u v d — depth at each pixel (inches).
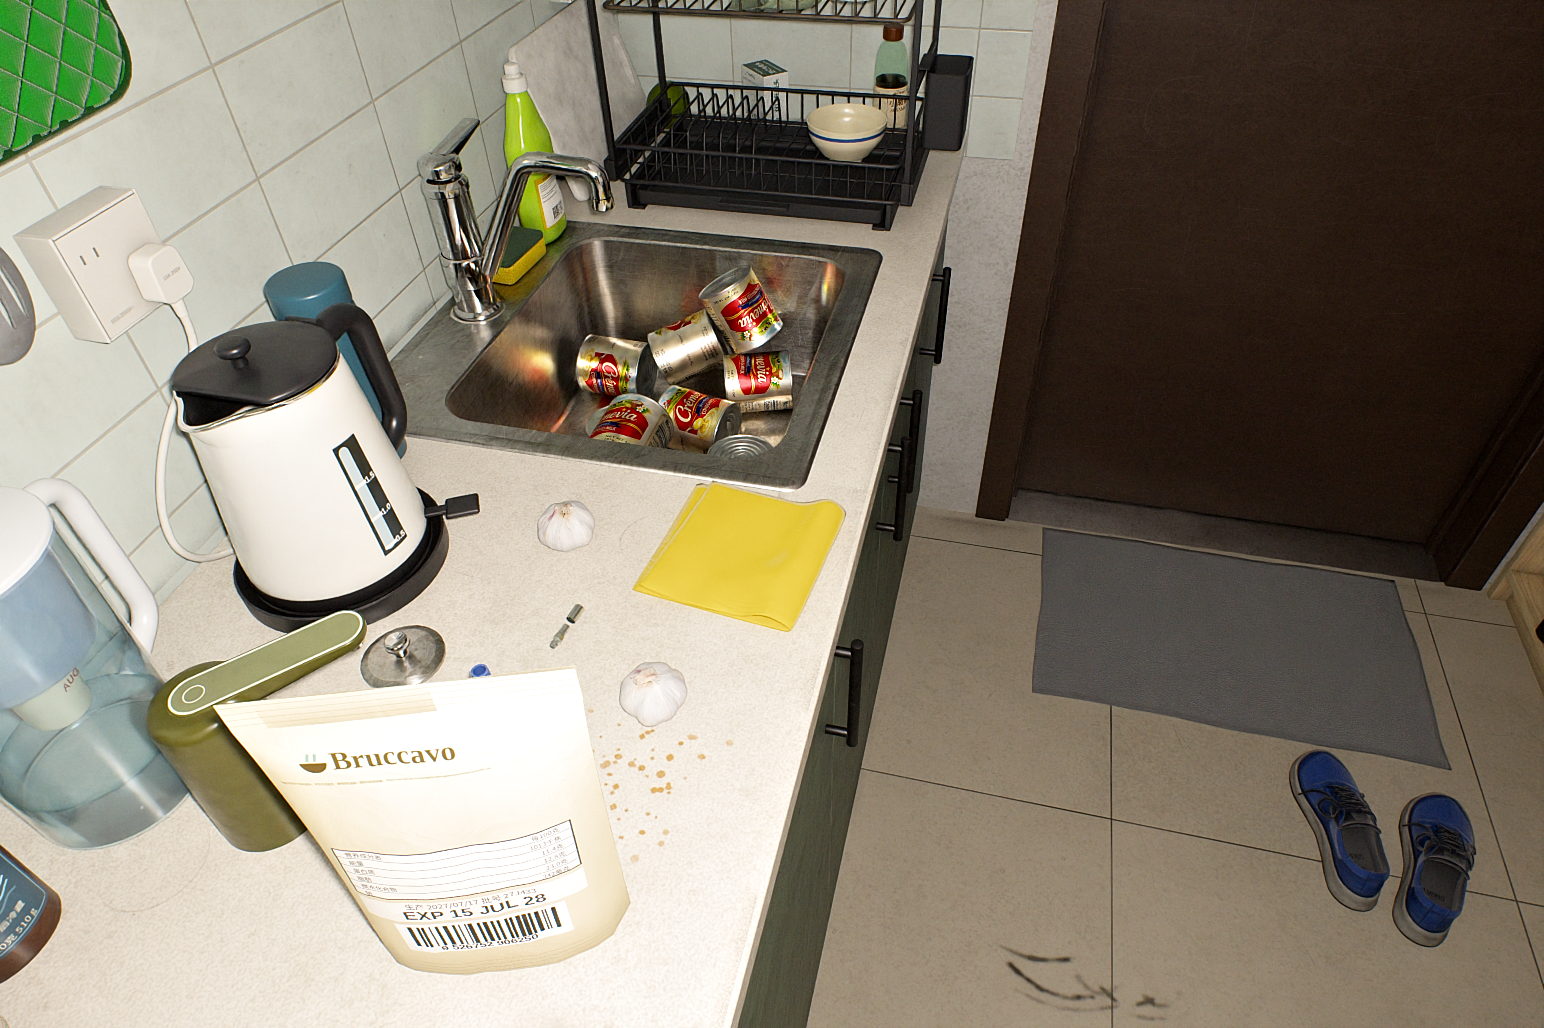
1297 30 57.51
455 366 43.31
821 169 57.18
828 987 55.44
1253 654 71.86
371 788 19.16
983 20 57.66
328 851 20.51
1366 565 78.27
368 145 40.86
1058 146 61.15
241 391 27.40
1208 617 74.60
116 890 25.63
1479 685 69.53
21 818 27.29
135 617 28.76
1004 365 72.88
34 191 27.26
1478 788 63.53
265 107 35.04
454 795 19.42
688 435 47.35
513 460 38.44
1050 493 85.62
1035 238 65.59
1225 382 74.14
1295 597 75.86
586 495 36.77
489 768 19.23
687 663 30.69
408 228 44.43
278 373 27.81
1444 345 68.04
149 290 29.41
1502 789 63.43
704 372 52.69
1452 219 62.40
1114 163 65.25
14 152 24.79
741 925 24.48
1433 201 61.96
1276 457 77.47
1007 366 72.88
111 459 30.98
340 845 20.24
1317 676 70.23
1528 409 68.17
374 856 20.36
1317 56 58.15
